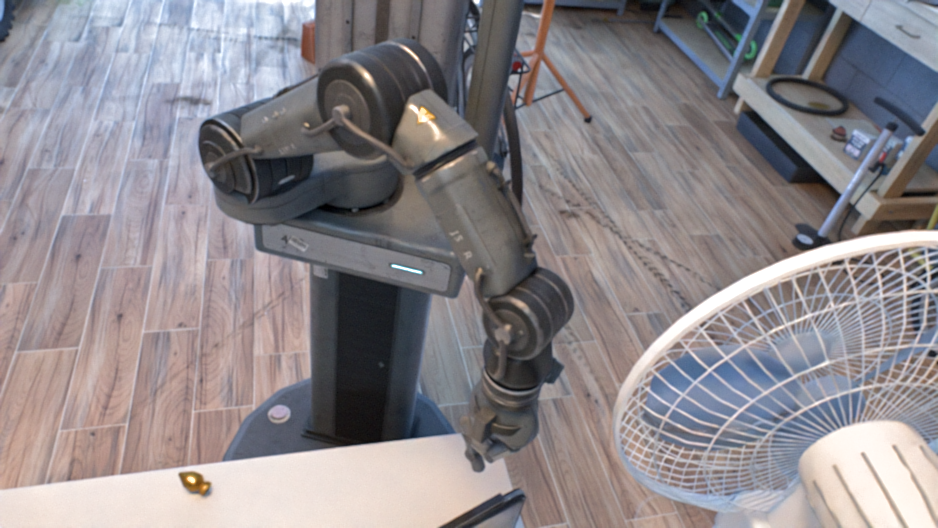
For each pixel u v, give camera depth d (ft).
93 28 10.727
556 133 10.563
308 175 2.579
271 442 4.900
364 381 4.485
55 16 10.818
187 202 7.955
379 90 1.770
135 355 6.239
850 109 11.203
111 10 11.281
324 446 4.942
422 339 4.258
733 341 7.635
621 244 8.668
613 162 10.172
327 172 2.640
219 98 9.777
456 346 6.927
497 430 2.138
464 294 7.521
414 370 4.396
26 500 2.738
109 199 7.783
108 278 6.887
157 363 6.210
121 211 7.663
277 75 10.546
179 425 5.776
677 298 8.042
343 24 2.952
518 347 1.910
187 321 6.629
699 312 1.950
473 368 6.744
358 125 1.853
